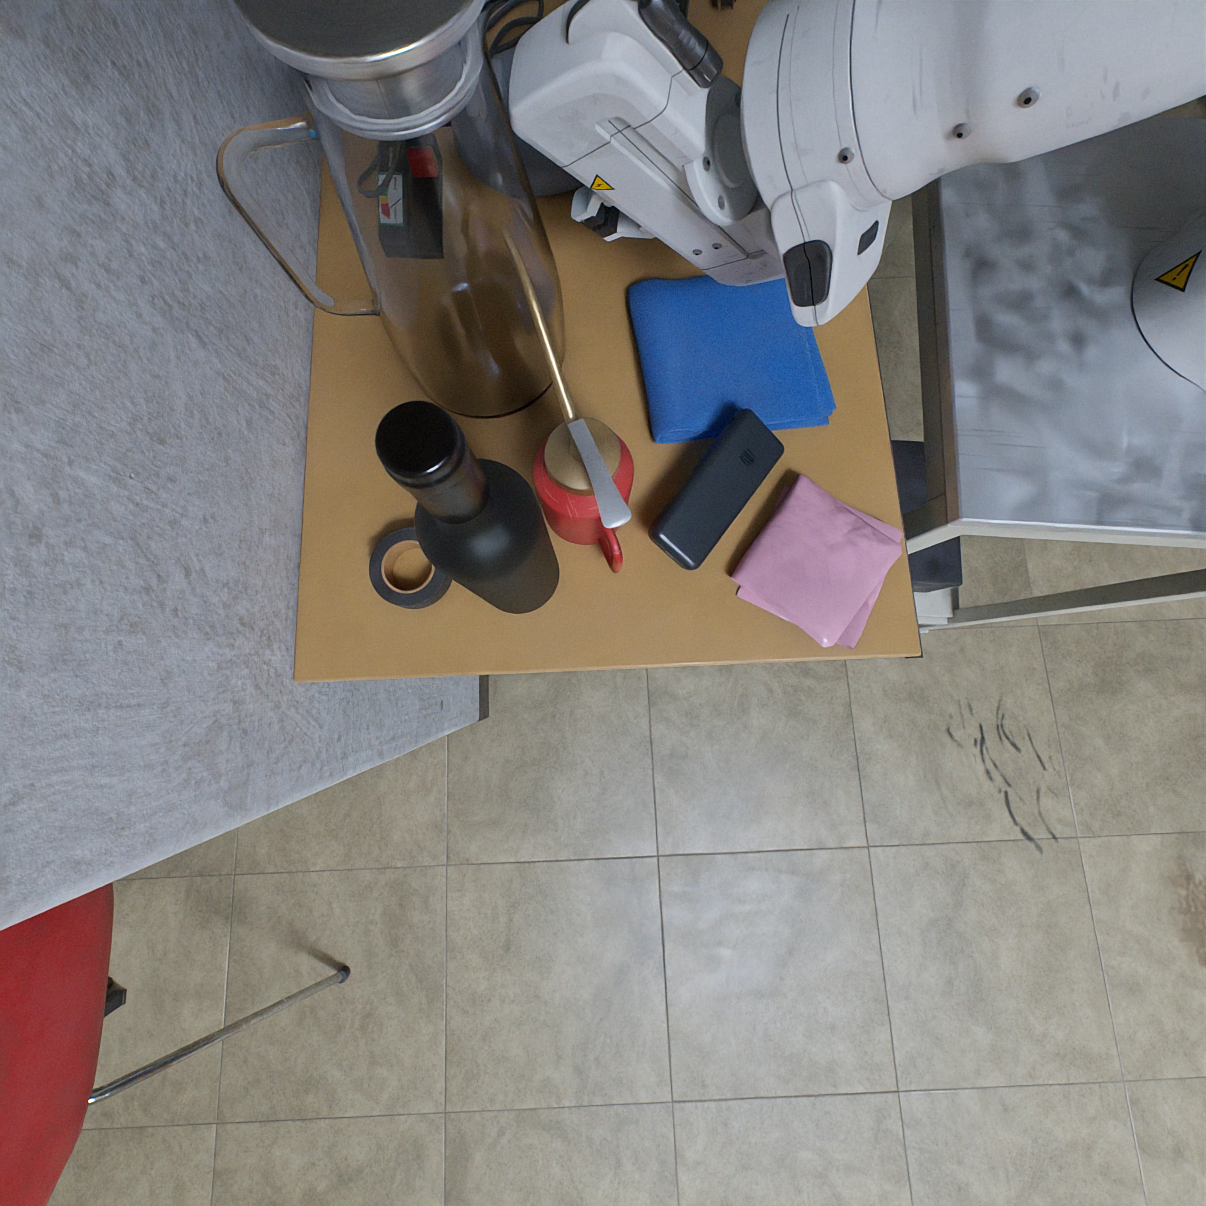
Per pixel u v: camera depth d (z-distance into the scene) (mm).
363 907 1114
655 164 270
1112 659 1200
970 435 404
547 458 329
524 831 1139
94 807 249
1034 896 1114
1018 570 1236
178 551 307
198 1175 1031
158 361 299
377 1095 1054
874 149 205
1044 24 158
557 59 226
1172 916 1107
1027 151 192
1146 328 414
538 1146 1038
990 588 1229
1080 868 1123
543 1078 1058
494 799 1150
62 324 244
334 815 1145
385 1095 1054
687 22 209
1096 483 397
